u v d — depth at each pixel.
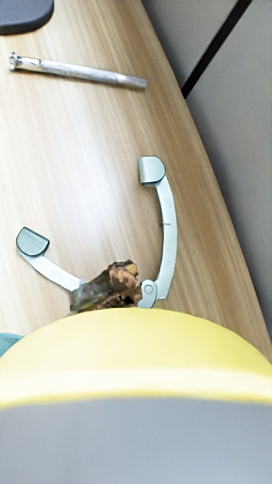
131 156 0.240
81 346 0.056
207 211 0.248
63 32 0.246
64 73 0.232
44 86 0.233
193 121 0.260
